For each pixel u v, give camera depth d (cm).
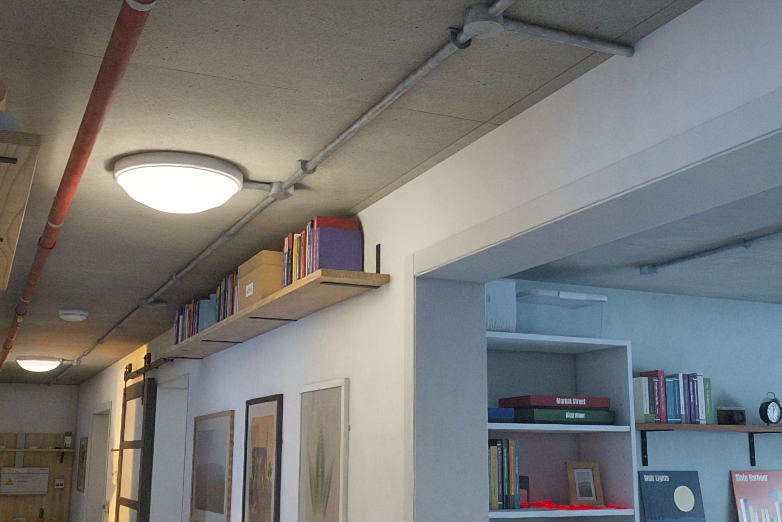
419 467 229.1
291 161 231.8
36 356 689.1
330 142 217.6
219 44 166.1
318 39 163.9
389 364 249.3
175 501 550.5
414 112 198.4
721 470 408.4
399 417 240.4
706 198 165.4
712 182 155.8
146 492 544.9
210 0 150.1
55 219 257.1
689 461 402.2
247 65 175.0
